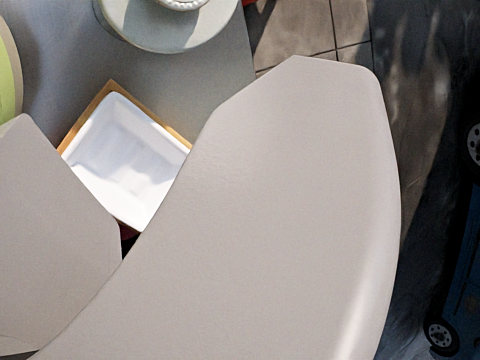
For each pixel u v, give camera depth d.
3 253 0.072
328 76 0.056
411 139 2.020
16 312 0.072
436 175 2.341
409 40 1.743
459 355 2.908
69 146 0.258
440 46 1.919
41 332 0.078
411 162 2.098
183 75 0.336
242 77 0.368
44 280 0.085
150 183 0.331
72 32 0.270
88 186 0.282
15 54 0.199
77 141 0.259
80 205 0.108
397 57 1.731
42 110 0.279
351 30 1.514
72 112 0.294
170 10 0.221
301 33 1.388
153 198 0.330
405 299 2.804
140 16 0.214
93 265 0.105
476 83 2.325
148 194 0.333
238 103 0.052
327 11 1.415
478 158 2.232
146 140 0.312
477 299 2.559
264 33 1.306
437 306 3.235
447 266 3.136
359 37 1.551
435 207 2.497
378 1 1.542
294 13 1.340
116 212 0.294
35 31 0.252
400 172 2.064
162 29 0.224
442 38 1.909
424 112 2.013
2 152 0.075
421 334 3.546
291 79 0.057
